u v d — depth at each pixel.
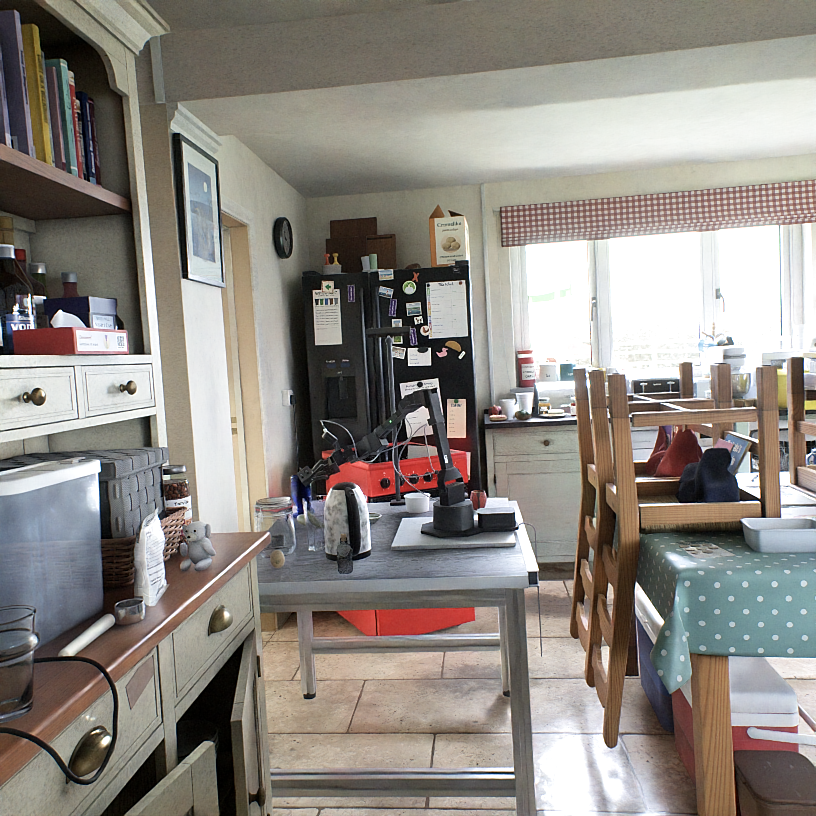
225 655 1.499
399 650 2.756
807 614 1.661
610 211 4.369
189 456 2.163
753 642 1.682
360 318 3.845
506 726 2.519
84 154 1.634
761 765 1.879
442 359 3.870
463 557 1.971
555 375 4.550
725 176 4.346
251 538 1.678
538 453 3.961
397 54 2.019
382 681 2.918
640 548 2.066
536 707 2.638
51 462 1.238
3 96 1.337
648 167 4.355
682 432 2.463
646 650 2.612
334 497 2.009
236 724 1.260
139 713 1.136
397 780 1.861
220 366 2.410
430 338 3.869
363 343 3.850
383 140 3.493
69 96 1.541
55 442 1.757
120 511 1.361
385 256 4.484
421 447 3.627
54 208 1.609
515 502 2.659
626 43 1.954
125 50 1.651
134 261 1.705
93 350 1.384
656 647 1.647
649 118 3.412
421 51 2.011
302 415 4.261
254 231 3.461
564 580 4.041
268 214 3.776
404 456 3.334
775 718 1.960
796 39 1.927
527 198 4.475
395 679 2.932
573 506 3.967
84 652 1.054
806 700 2.600
